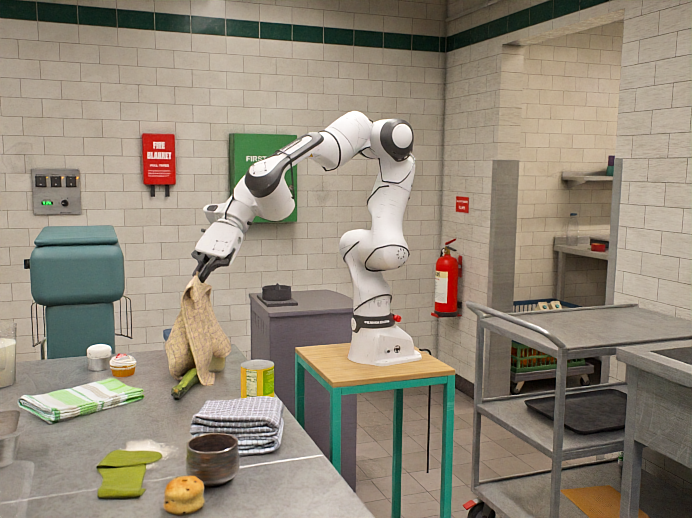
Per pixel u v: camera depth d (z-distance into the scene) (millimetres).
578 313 2769
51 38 3659
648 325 2570
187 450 1174
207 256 1801
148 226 3959
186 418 1501
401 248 1919
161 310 4048
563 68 4806
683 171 2725
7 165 3664
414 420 3936
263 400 1419
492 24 3948
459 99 4333
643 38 2895
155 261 3998
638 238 2961
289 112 4162
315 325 2891
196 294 1716
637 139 2945
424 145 4508
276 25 4063
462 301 4394
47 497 1143
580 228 5039
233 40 3990
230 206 1822
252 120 4089
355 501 1137
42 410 1497
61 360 1936
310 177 4262
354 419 3007
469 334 4328
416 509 2917
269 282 4258
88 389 1630
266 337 2915
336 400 1840
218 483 1168
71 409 1498
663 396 2003
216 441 1239
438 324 4714
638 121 2936
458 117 4353
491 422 3918
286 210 1835
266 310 2857
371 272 2038
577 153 4942
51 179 3730
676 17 2732
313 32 4146
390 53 4341
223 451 1161
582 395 2781
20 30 3603
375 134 1951
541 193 4879
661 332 2463
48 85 3683
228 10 3958
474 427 2716
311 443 1371
